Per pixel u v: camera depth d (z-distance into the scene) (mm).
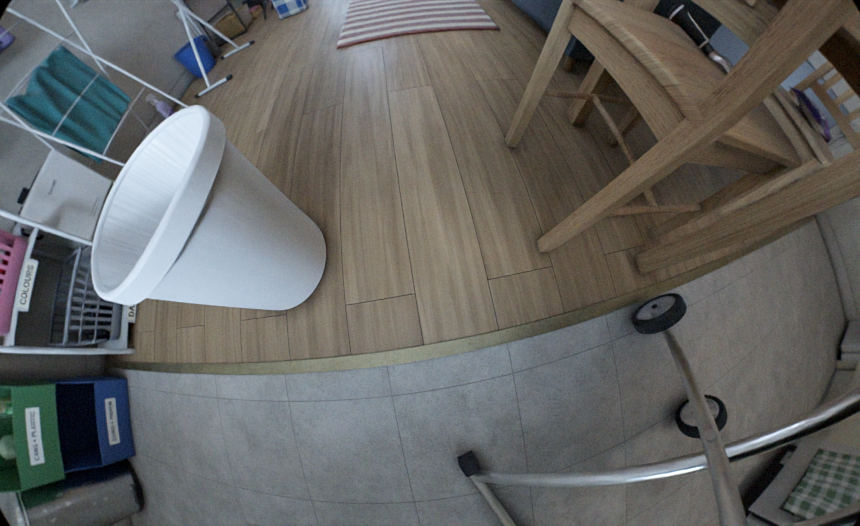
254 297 373
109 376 471
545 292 540
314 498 412
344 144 695
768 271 491
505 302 538
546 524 370
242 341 533
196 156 180
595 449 420
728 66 160
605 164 640
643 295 517
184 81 1011
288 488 418
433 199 620
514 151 658
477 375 496
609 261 552
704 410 170
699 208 367
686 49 184
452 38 882
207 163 195
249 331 541
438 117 709
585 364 485
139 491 337
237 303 355
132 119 681
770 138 132
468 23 923
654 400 437
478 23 922
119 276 193
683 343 470
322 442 459
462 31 907
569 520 366
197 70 1001
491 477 364
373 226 606
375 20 994
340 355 520
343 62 861
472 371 499
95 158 418
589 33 251
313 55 916
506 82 761
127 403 454
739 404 378
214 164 205
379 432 467
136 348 527
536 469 421
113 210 201
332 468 439
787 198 139
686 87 145
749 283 490
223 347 529
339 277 572
